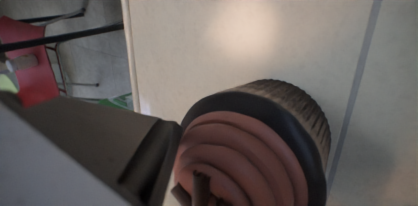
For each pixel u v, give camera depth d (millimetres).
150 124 85
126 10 166
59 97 58
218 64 142
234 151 89
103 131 61
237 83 139
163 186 62
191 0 137
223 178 85
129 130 71
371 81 104
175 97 169
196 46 145
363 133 113
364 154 115
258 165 87
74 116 57
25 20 1449
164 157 75
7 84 1889
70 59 1999
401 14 91
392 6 92
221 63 140
